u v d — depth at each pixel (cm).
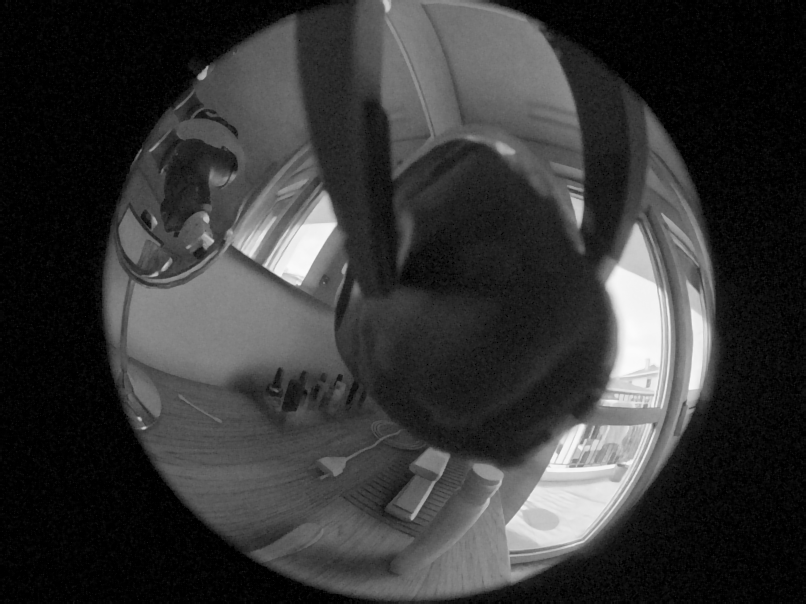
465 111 87.5
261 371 26.1
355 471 17.2
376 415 41.8
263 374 26.5
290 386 22.5
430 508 12.4
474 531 7.9
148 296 6.2
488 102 73.2
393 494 14.3
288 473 11.2
